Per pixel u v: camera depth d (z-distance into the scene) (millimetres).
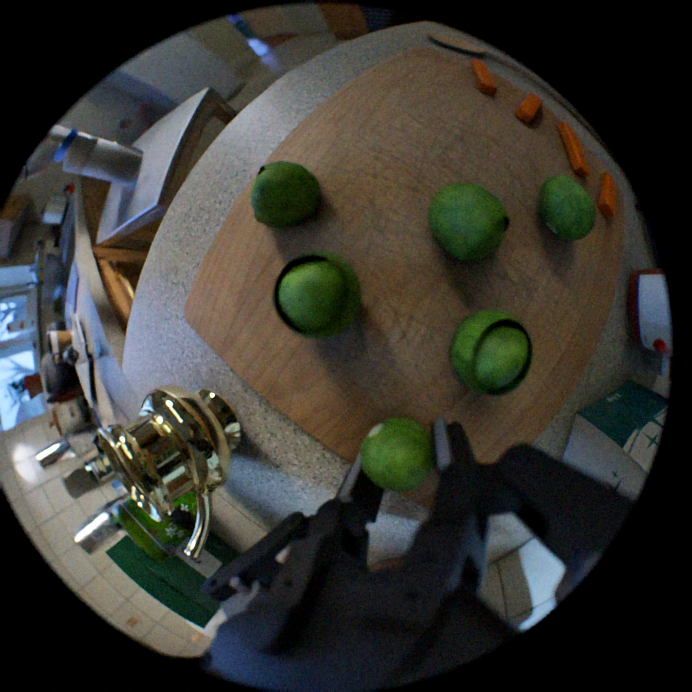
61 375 286
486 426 88
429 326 90
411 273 87
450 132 60
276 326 111
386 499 138
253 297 111
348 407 108
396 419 87
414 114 63
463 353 65
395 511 139
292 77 84
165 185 222
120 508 126
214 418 125
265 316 111
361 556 51
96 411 353
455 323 86
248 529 207
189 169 1118
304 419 117
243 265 110
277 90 92
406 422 84
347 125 76
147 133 213
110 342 235
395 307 93
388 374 99
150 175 221
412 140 69
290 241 100
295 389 114
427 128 64
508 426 84
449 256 81
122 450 69
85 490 261
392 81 55
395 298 92
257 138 110
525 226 63
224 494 198
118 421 271
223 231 109
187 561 173
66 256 372
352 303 72
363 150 79
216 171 125
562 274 59
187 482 98
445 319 87
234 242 109
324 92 86
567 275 58
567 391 68
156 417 103
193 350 161
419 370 95
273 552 54
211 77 508
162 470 84
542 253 62
